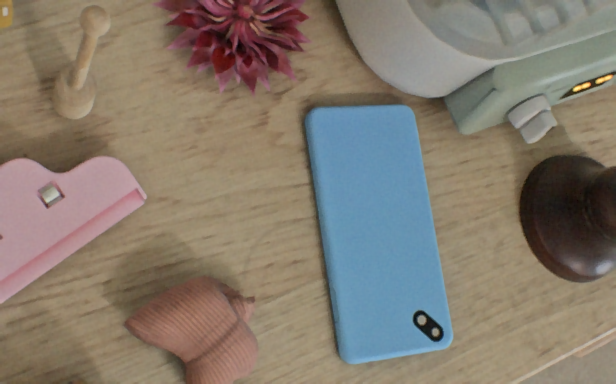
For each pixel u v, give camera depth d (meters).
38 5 0.411
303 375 0.419
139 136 0.415
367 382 0.431
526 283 0.483
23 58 0.402
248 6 0.420
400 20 0.413
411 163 0.461
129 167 0.409
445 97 0.471
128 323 0.377
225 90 0.439
